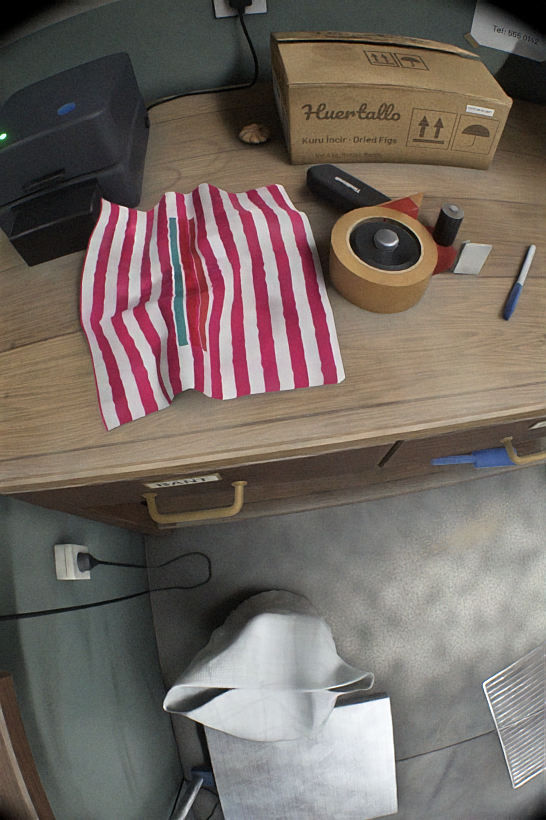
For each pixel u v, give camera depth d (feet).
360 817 2.709
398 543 3.833
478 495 3.915
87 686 2.164
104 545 3.022
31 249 1.437
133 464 1.267
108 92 1.134
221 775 2.960
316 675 2.015
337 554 3.840
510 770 2.888
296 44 1.256
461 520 3.853
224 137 1.743
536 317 1.356
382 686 3.410
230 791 2.894
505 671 3.321
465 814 2.751
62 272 1.529
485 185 1.585
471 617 3.548
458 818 2.742
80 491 1.480
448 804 2.840
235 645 2.109
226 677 1.948
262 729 2.076
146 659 3.276
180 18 1.428
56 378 1.377
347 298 1.376
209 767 3.127
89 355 1.395
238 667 2.007
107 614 2.779
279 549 3.885
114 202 1.508
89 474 1.273
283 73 1.262
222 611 3.729
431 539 3.821
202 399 1.319
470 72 1.220
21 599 1.791
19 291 1.522
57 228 1.375
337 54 1.238
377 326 1.366
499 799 2.757
